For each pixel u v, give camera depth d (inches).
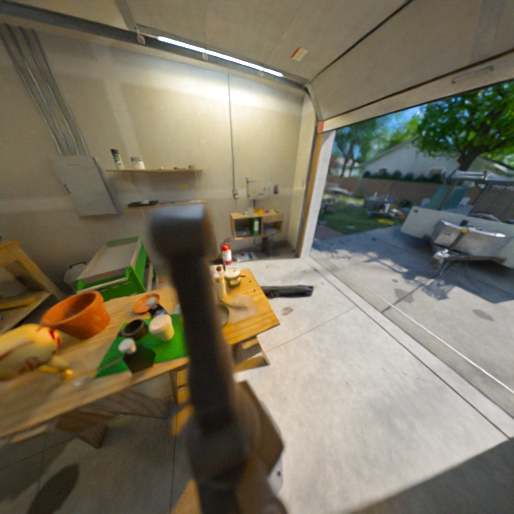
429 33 26.88
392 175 505.54
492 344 50.03
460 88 28.06
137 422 32.57
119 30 33.26
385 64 35.19
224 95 61.83
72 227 61.36
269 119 73.79
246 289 38.54
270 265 96.29
